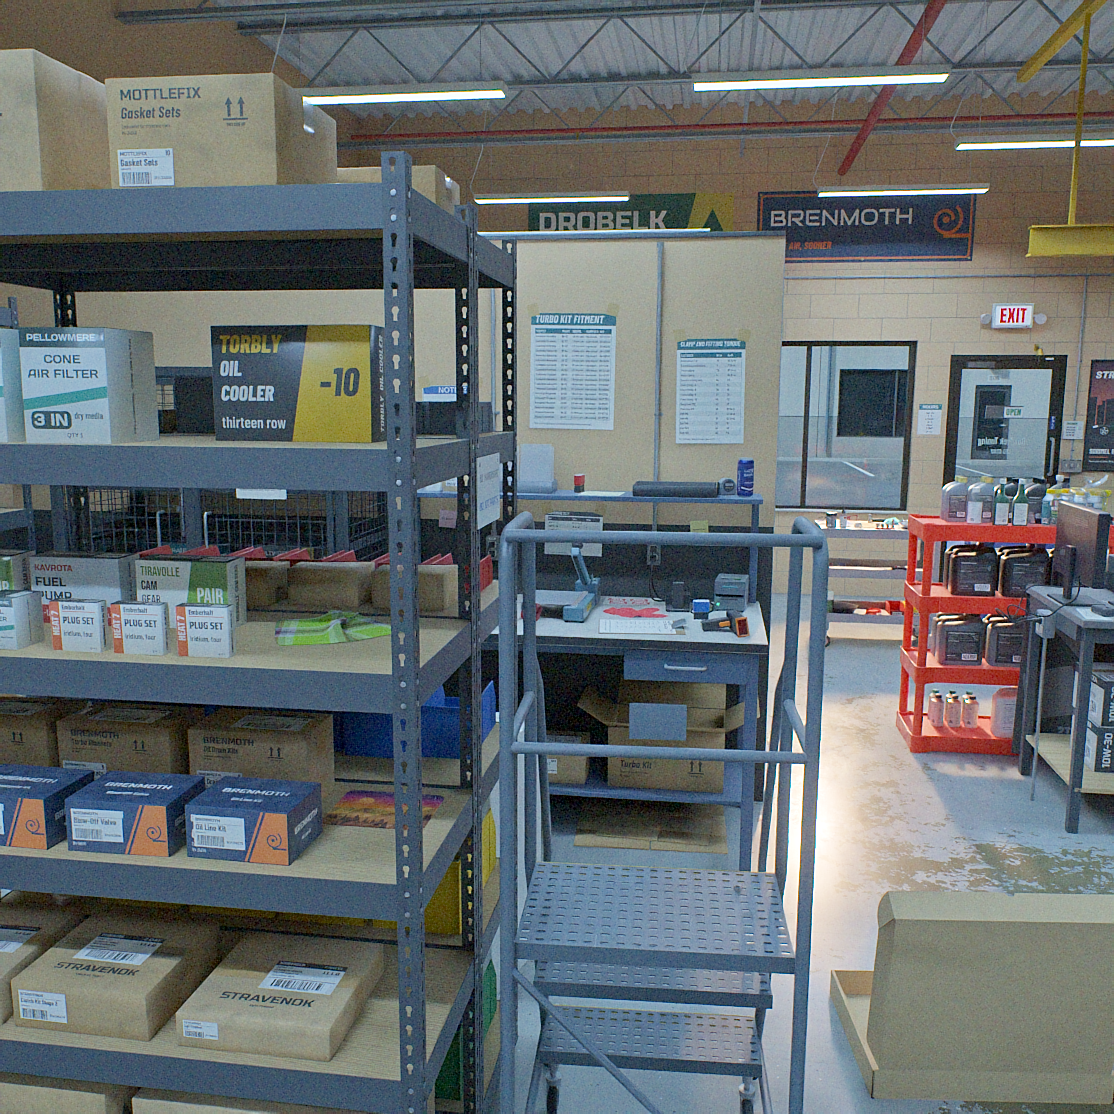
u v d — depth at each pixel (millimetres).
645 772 4053
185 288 2636
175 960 2073
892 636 7626
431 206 1762
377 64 7647
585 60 7632
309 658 1845
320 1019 1926
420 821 1796
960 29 6952
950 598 5008
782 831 2133
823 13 6576
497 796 2938
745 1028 2463
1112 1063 2556
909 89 8251
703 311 4206
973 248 8597
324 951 2161
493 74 7990
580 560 3935
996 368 8718
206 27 6438
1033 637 4723
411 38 7085
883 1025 2540
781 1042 2817
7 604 1879
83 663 1817
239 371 1959
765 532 4309
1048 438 8745
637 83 6568
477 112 8926
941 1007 2518
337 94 5354
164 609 1854
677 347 4242
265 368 1949
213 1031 1934
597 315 4268
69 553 2132
